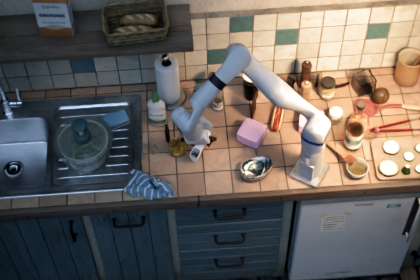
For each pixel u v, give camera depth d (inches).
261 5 131.65
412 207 136.95
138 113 139.74
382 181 131.29
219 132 137.35
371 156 134.13
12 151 143.25
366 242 146.39
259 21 133.04
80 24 127.59
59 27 124.19
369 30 136.87
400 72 140.18
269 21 133.22
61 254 144.19
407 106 138.54
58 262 146.59
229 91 142.45
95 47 124.73
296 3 131.88
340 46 139.65
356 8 132.34
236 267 153.72
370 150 134.83
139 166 133.43
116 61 138.52
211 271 154.31
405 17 134.91
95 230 138.07
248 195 130.05
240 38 136.07
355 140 131.68
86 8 129.22
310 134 121.15
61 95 142.43
